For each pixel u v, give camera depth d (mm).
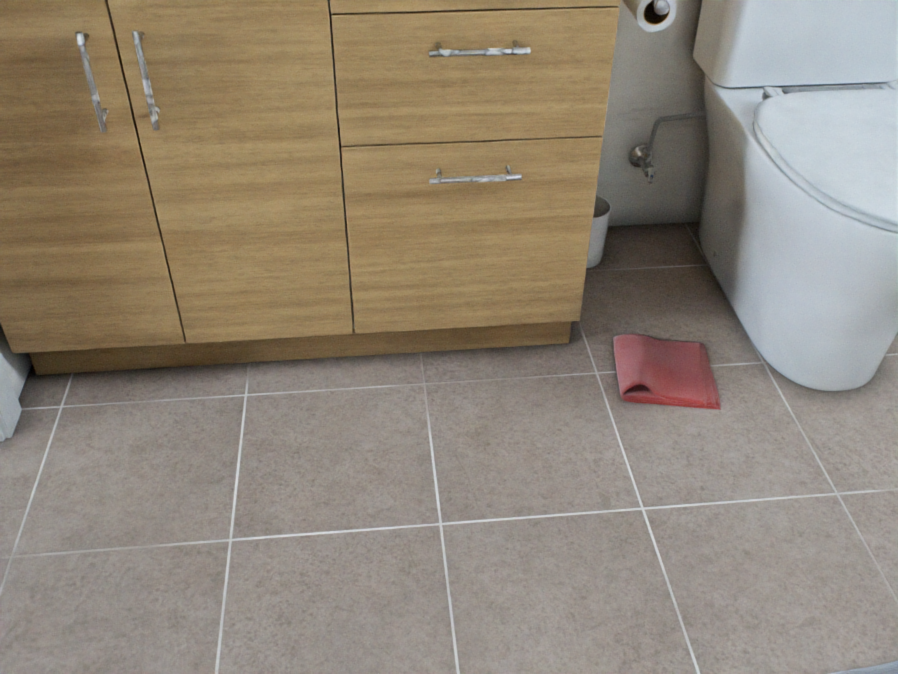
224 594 1302
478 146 1390
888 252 1336
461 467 1495
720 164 1770
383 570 1336
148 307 1518
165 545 1368
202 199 1399
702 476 1485
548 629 1263
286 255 1480
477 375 1672
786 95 1565
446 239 1492
